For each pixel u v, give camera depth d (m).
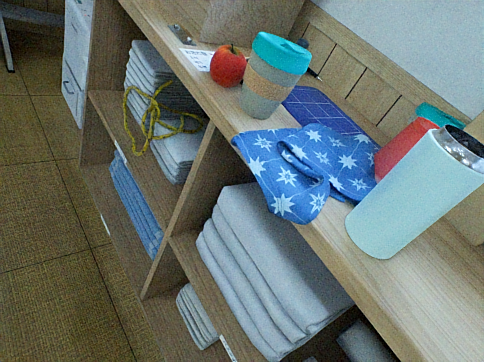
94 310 0.980
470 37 0.582
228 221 0.626
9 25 1.805
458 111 0.607
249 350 0.641
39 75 1.639
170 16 0.699
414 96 0.660
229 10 0.650
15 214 1.088
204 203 0.728
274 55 0.451
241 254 0.623
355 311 0.819
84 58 1.192
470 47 0.584
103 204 1.148
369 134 0.684
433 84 0.637
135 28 0.953
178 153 0.827
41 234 1.077
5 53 1.529
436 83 0.632
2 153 1.234
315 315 0.522
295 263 0.575
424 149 0.331
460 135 0.352
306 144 0.498
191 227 0.782
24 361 0.834
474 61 0.582
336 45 0.780
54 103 1.540
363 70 0.740
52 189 1.212
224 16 0.654
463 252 0.499
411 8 0.644
